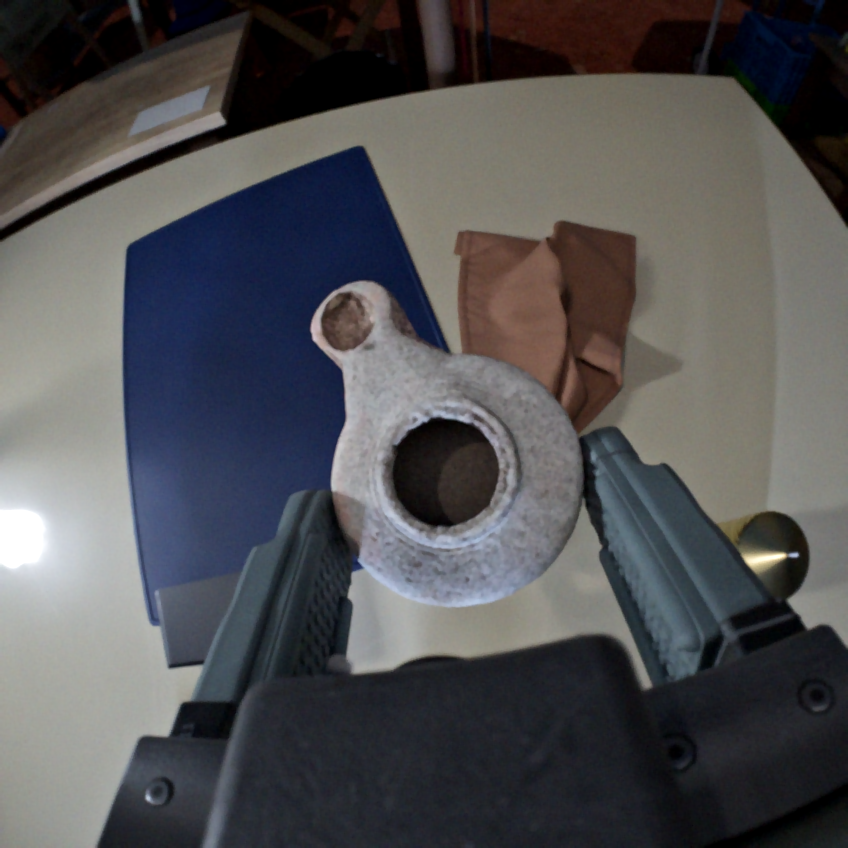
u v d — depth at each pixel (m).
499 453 0.111
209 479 0.420
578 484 0.112
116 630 0.378
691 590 0.066
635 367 0.412
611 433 0.114
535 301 0.414
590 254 0.436
